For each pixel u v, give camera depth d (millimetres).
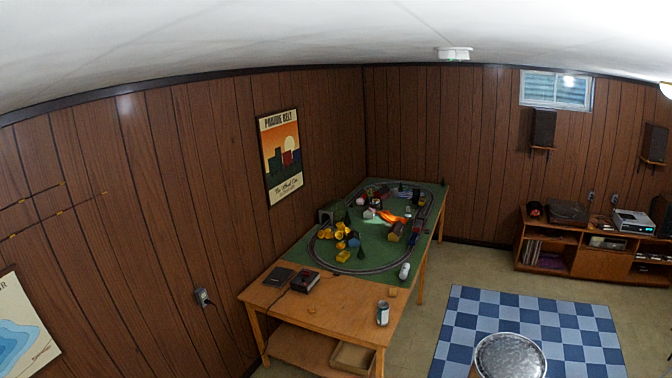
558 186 2939
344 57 1563
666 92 1165
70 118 938
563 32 376
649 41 270
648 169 2353
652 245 2492
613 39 338
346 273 2120
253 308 1974
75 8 141
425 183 3605
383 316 1609
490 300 2716
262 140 2045
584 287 2621
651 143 2121
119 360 1185
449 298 2825
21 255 793
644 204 2480
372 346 1612
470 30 480
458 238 3703
